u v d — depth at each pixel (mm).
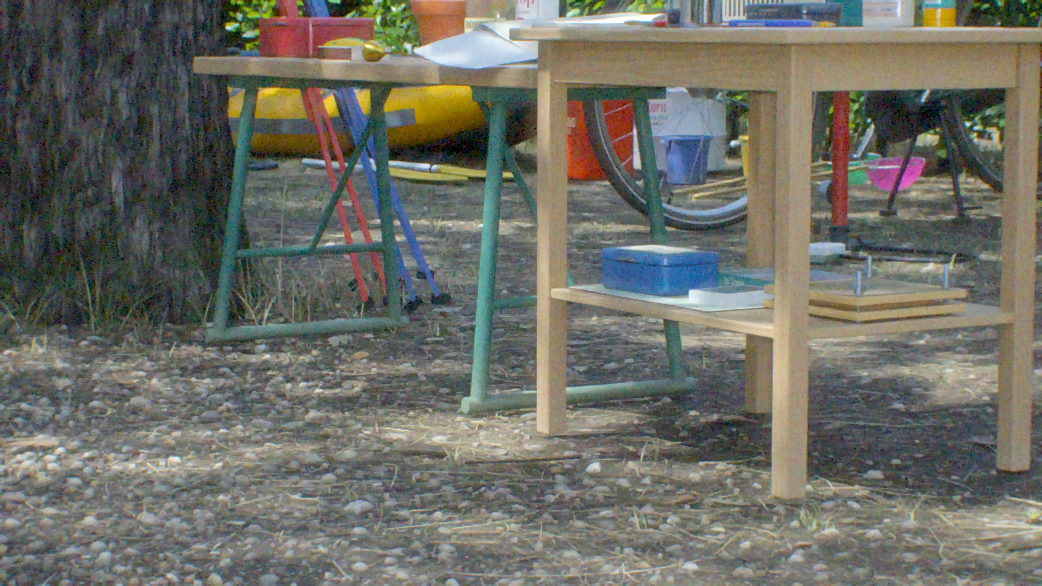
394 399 3323
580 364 3648
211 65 3851
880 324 2637
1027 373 2750
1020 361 2742
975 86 2678
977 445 2954
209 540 2422
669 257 2865
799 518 2494
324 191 7415
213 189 4205
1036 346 3874
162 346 3865
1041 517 2534
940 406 3255
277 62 3645
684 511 2566
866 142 6280
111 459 2838
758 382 3156
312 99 4160
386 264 3994
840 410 3217
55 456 2864
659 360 3715
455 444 2965
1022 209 2722
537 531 2459
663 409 3224
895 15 2853
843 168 5458
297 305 4061
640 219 6329
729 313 2725
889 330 2644
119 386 3406
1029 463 2765
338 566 2262
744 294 2793
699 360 3686
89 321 4122
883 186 7315
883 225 6182
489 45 3200
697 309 2748
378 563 2316
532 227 6122
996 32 2642
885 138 6272
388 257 3989
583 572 2279
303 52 3816
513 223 6137
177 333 4033
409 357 3714
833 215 5477
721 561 2327
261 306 4178
